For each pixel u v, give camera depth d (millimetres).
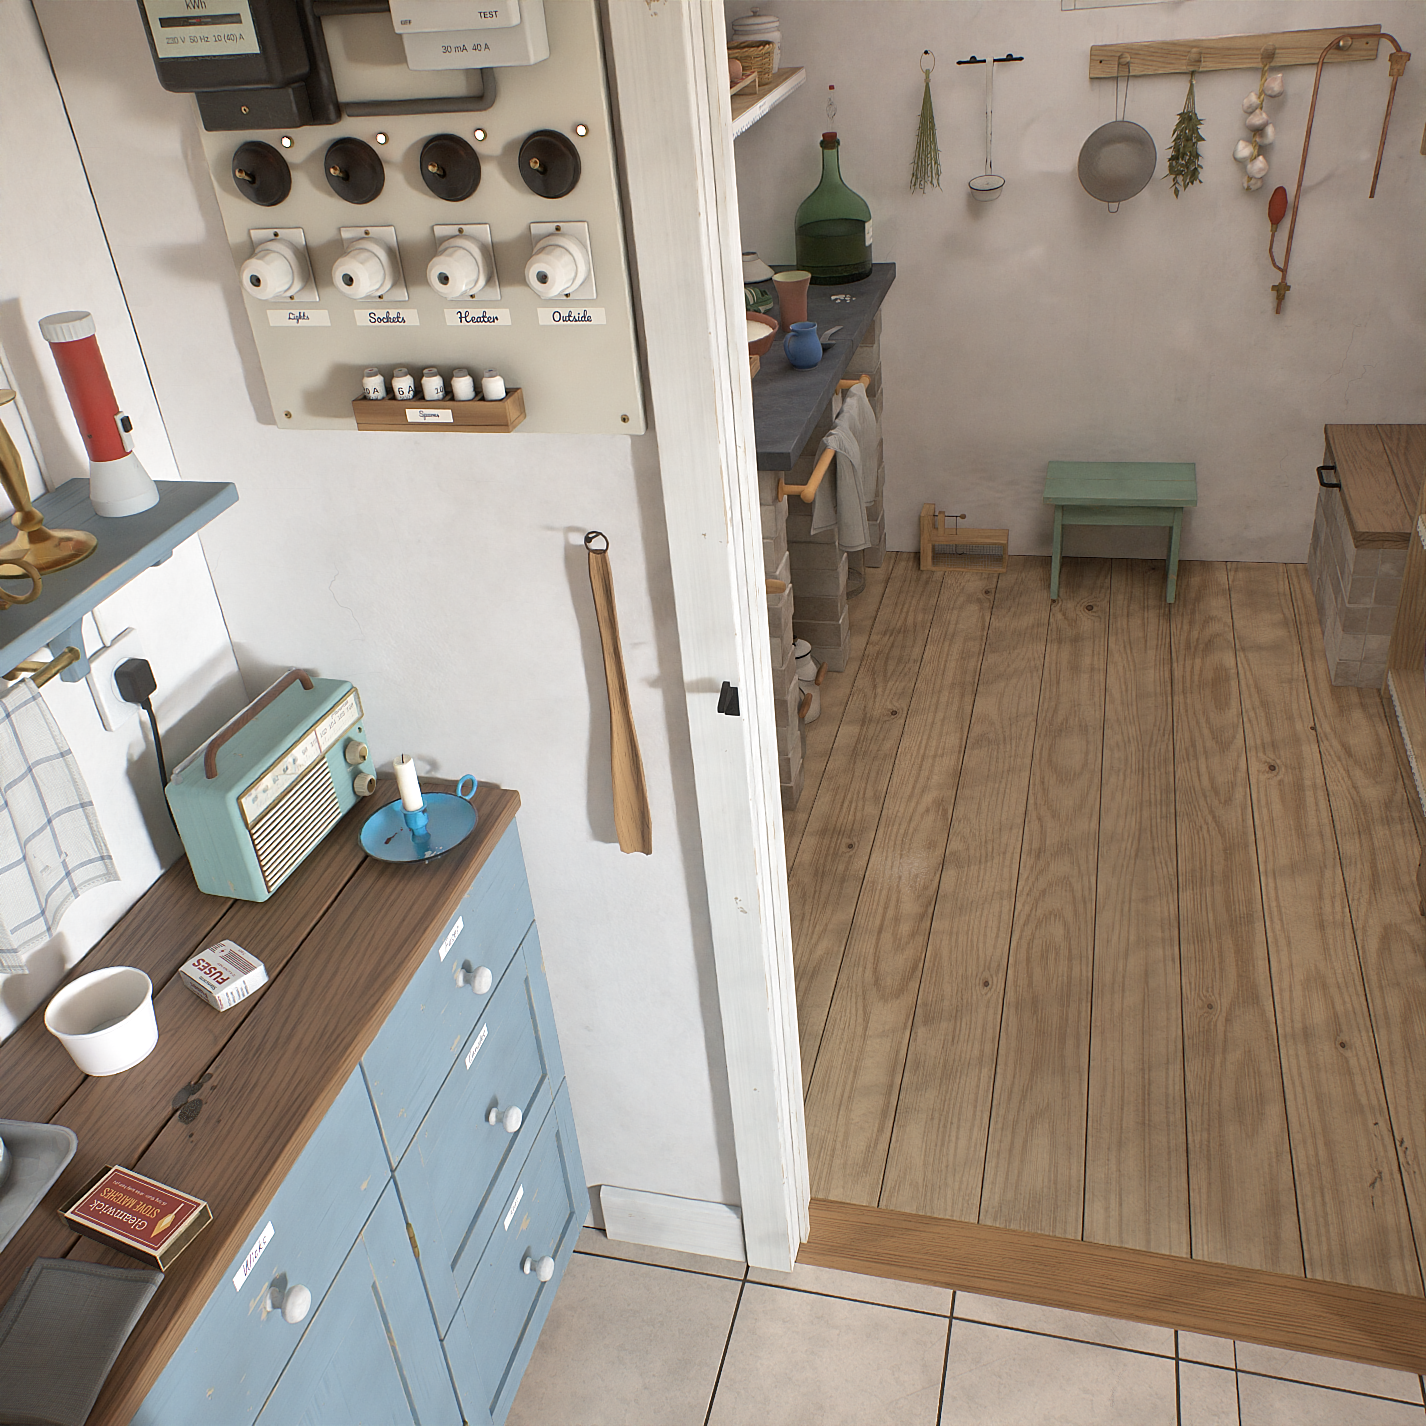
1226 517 3844
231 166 1385
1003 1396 1891
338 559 1628
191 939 1524
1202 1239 2071
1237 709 3265
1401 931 2590
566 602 1580
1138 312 3621
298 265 1401
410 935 1497
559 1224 1994
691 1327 2016
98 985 1399
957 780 3115
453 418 1416
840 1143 2274
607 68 1267
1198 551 3915
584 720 1662
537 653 1627
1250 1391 1872
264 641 1721
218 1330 1185
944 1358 1945
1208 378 3664
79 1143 1287
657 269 1329
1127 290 3600
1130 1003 2488
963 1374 1922
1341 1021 2413
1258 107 3265
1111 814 2962
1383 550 3119
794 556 3423
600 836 1752
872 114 3534
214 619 1701
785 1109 1950
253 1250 1225
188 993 1449
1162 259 3541
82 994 1392
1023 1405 1879
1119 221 3521
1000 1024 2477
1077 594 3818
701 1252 2114
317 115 1315
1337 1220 2081
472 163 1314
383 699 1723
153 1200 1197
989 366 3791
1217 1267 2030
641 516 1498
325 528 1610
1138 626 3639
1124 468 3768
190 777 1513
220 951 1462
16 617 1173
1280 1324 1949
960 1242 2098
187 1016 1419
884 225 3667
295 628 1698
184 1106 1314
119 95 1400
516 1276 1848
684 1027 1893
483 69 1261
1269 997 2474
